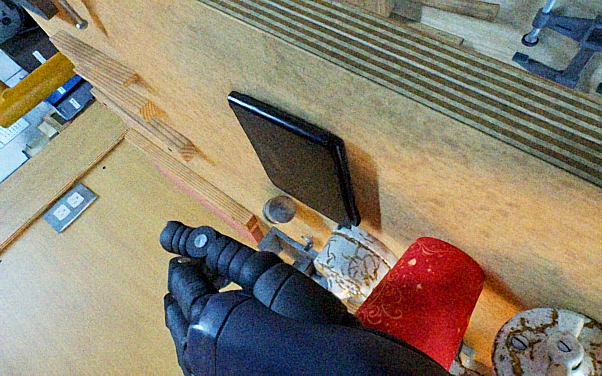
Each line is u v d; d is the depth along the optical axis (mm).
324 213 301
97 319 750
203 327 148
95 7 309
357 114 186
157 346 713
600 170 131
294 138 223
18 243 851
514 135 141
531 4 696
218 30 209
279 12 189
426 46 167
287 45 178
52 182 906
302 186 283
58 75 1190
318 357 128
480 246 210
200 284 172
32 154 5750
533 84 151
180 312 188
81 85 5721
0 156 5786
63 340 737
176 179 712
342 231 322
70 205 877
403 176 205
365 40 173
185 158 475
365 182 241
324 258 315
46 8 370
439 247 231
